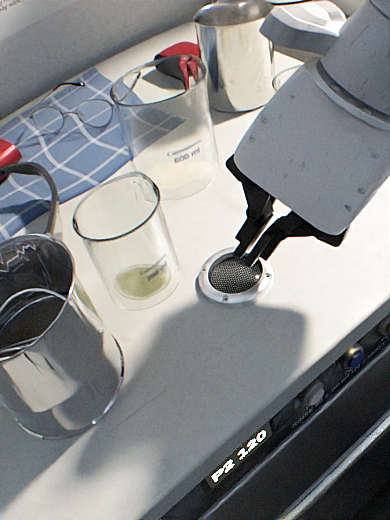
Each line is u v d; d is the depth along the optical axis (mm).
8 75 599
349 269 478
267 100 609
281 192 373
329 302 458
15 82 618
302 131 335
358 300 460
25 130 601
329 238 405
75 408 363
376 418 760
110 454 379
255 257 424
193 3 767
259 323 445
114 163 552
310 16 286
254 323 445
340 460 594
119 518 354
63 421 365
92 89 648
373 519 1259
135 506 360
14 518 345
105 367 380
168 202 519
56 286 388
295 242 493
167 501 376
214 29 500
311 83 313
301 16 278
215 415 401
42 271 371
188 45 639
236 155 366
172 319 444
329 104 317
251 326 443
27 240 340
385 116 319
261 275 467
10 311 380
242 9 554
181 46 638
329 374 525
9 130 604
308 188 363
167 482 371
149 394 407
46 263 363
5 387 310
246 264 432
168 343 432
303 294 462
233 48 523
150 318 444
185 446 387
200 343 433
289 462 591
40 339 295
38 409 341
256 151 356
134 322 441
